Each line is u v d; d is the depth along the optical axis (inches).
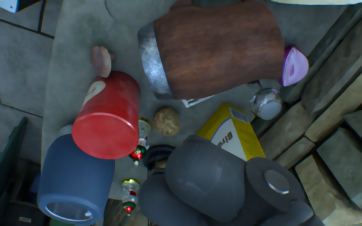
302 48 14.74
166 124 16.04
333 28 14.46
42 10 36.28
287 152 16.65
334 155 12.40
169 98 11.29
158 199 2.68
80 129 11.71
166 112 16.33
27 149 62.72
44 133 18.10
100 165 14.69
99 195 13.64
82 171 13.35
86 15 11.85
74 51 13.34
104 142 12.61
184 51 9.18
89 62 14.06
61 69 14.09
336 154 12.29
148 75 9.97
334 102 13.50
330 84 13.87
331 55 14.46
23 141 60.06
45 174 12.90
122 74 14.56
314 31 13.78
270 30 9.17
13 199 54.44
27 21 36.91
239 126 15.76
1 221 58.06
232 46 9.27
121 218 56.39
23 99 49.68
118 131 12.10
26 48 40.80
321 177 12.95
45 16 37.01
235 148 14.40
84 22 12.13
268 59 9.87
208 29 9.10
